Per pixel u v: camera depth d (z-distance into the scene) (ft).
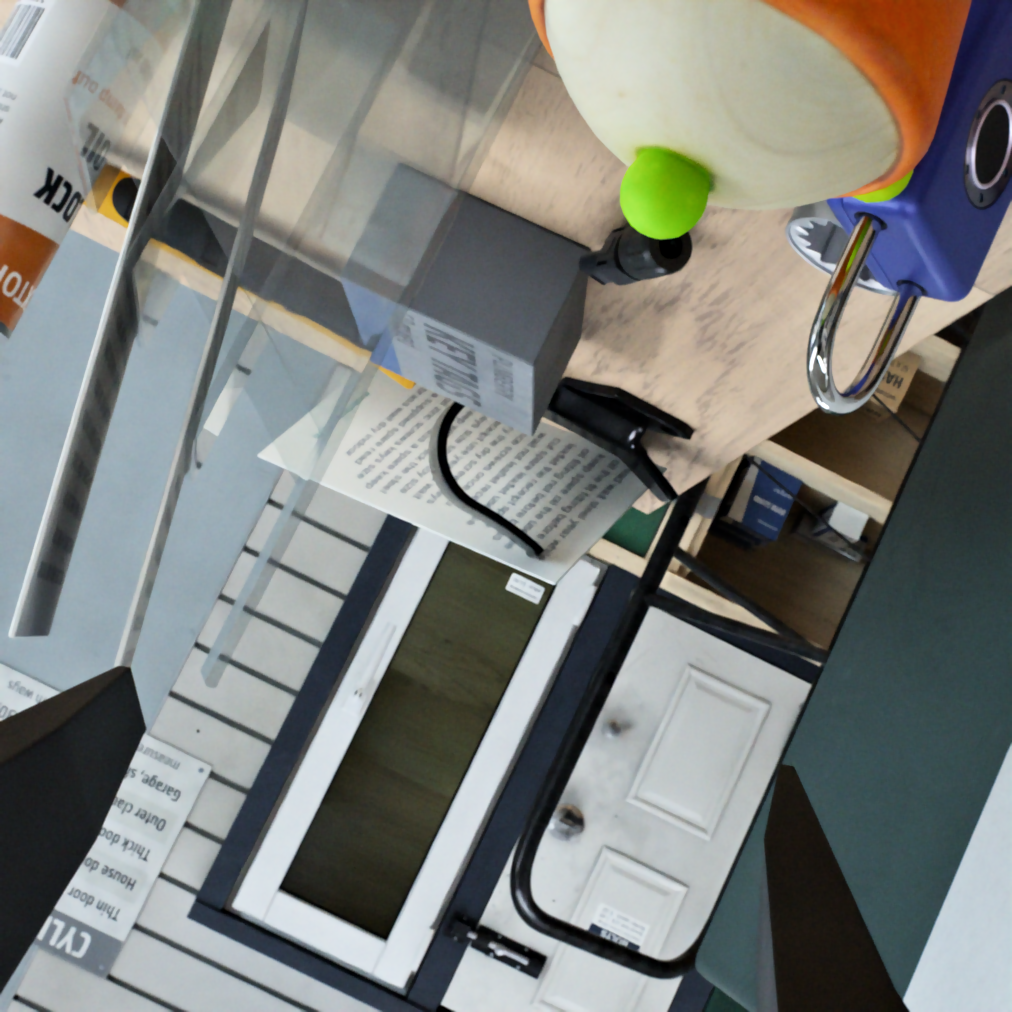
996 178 1.145
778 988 0.442
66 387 10.164
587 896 8.802
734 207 0.945
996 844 1.464
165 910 9.819
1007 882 1.406
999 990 1.326
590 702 7.401
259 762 9.983
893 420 10.598
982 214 1.141
